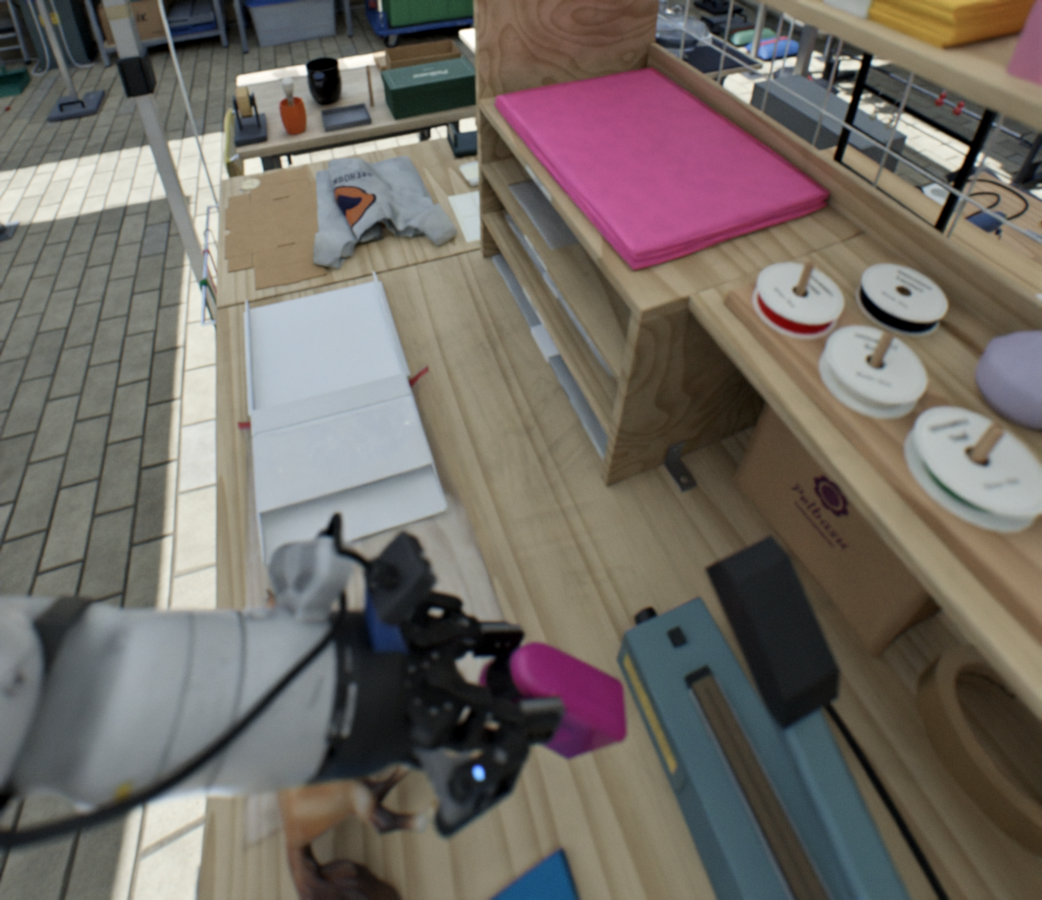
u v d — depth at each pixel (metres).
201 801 0.933
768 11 3.933
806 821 0.389
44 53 3.707
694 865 0.418
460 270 1.008
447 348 0.866
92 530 1.303
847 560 0.529
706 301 0.529
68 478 1.412
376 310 0.923
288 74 1.709
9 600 0.276
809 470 0.556
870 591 0.507
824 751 0.322
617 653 0.526
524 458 0.711
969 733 0.444
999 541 0.325
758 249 0.586
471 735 0.325
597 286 0.704
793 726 0.326
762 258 0.574
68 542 1.280
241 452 0.719
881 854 0.304
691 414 0.654
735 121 0.773
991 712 0.485
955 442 0.360
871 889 0.297
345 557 0.297
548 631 0.545
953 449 0.356
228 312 0.929
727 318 0.510
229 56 3.816
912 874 0.417
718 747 0.413
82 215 2.382
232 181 1.249
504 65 0.870
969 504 0.341
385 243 1.072
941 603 0.323
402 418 0.734
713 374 0.626
